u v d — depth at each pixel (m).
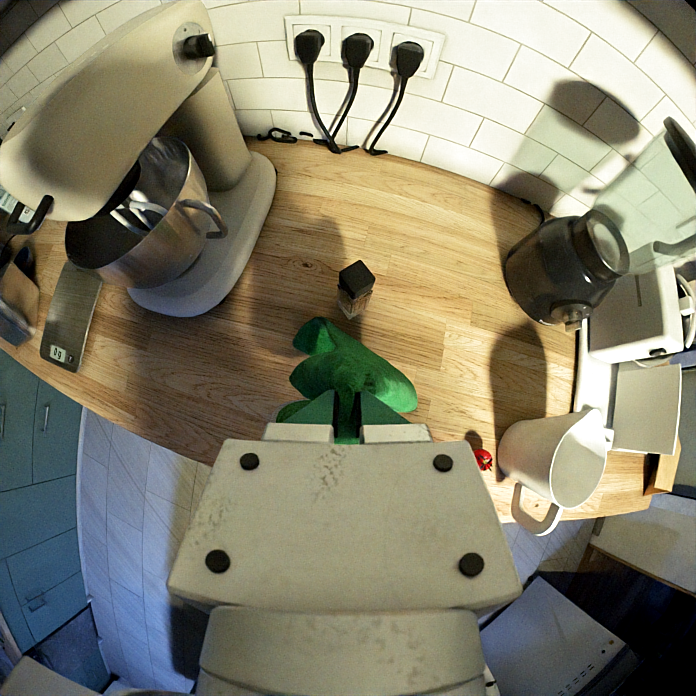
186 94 0.201
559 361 0.406
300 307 0.410
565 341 0.412
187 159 0.285
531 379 0.400
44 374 0.380
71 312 0.384
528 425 0.341
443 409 0.391
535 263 0.339
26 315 0.362
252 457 0.078
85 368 0.386
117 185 0.182
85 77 0.086
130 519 1.140
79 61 0.088
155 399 0.383
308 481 0.073
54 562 0.737
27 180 0.098
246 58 0.277
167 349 0.396
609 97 0.161
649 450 0.249
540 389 0.398
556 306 0.333
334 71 0.299
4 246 0.393
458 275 0.425
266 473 0.075
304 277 0.418
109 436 1.216
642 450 0.264
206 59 0.189
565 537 1.159
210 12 0.179
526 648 0.669
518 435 0.341
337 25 0.210
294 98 0.363
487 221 0.445
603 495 0.364
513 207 0.454
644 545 0.699
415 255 0.428
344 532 0.059
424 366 0.400
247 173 0.410
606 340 0.344
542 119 0.266
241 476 0.073
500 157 0.379
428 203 0.446
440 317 0.413
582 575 1.094
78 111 0.099
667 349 0.233
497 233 0.441
